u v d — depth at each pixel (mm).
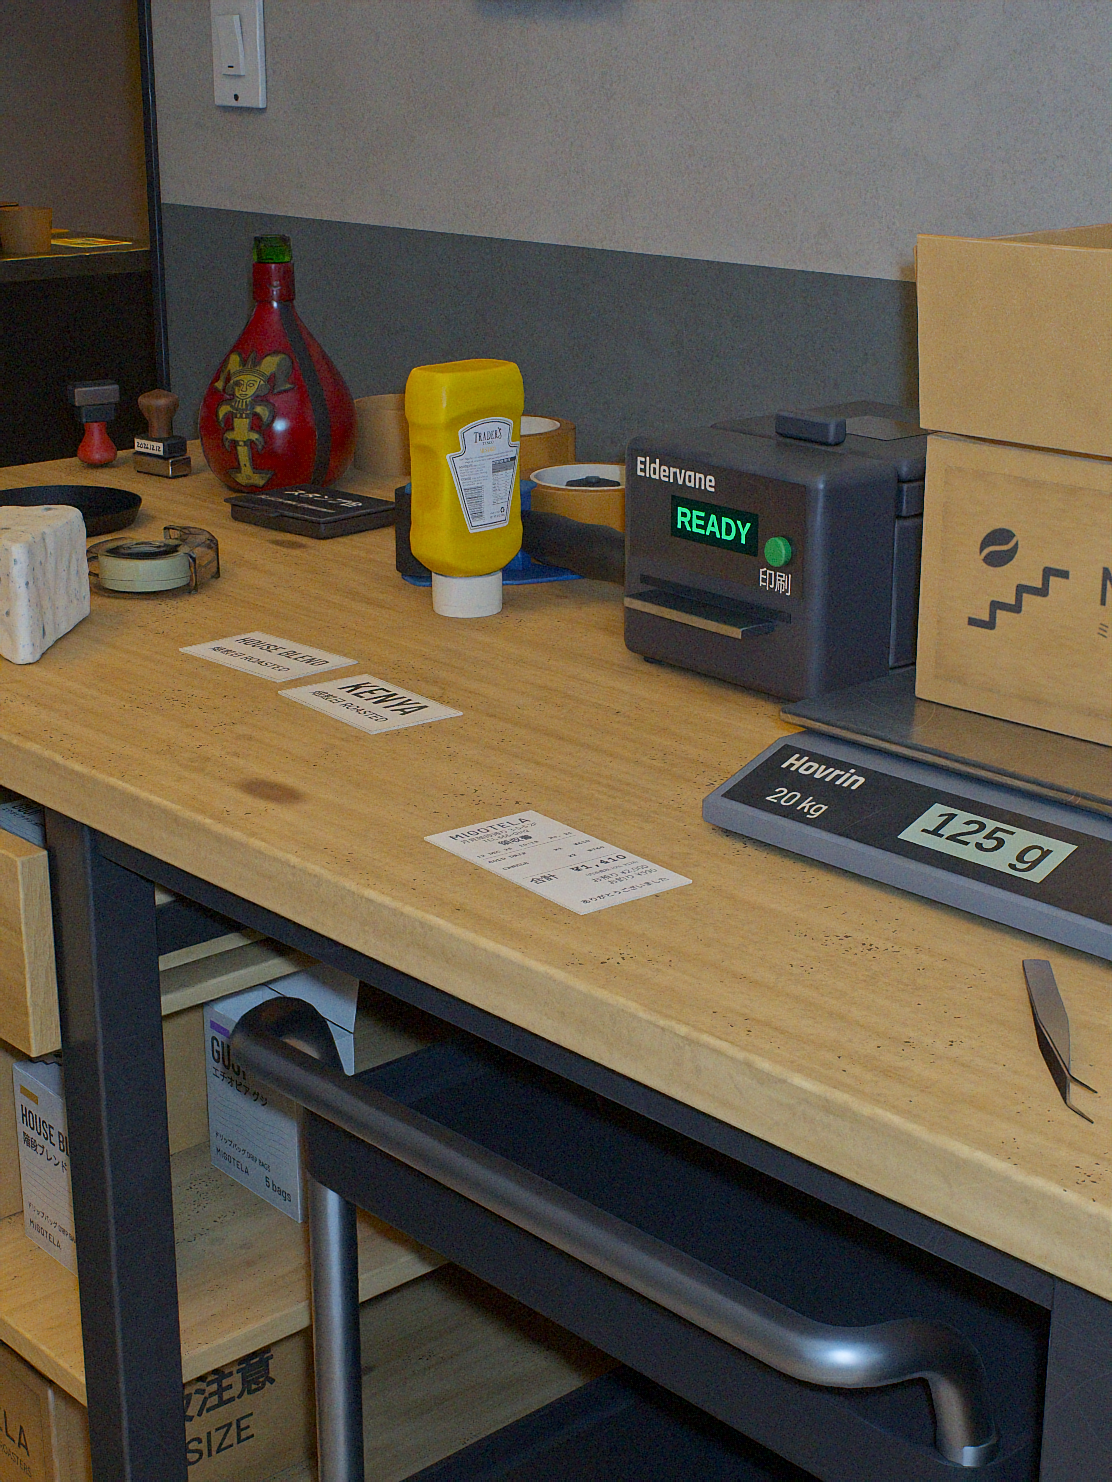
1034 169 1440
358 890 948
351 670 1256
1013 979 857
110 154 5594
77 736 1143
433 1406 1797
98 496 1664
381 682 1230
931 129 1491
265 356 1677
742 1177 1148
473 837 1000
